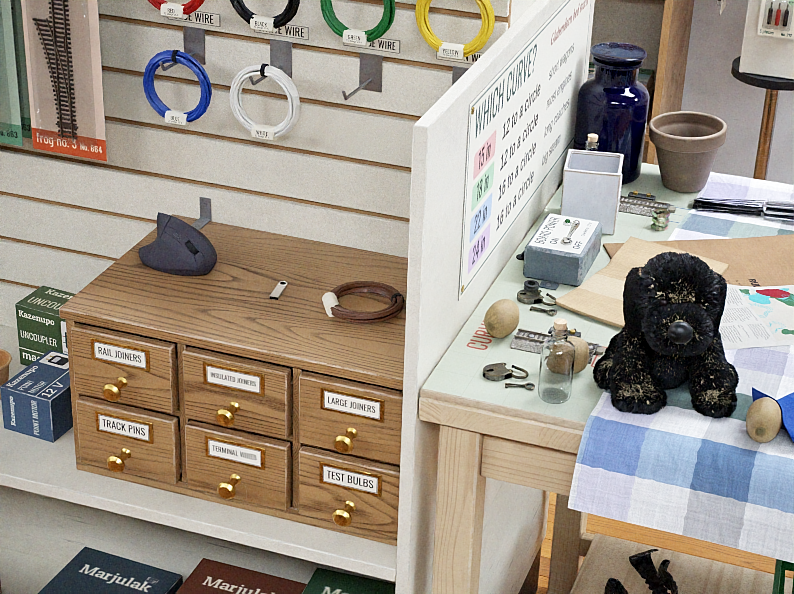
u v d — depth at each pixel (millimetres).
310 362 1970
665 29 3630
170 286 2133
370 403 1956
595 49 2391
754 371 1947
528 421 1856
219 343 2006
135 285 2132
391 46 2107
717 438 1802
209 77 2222
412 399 1896
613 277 2145
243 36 2187
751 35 3569
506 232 2167
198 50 2207
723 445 1791
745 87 3970
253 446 2049
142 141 2306
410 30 2089
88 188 2375
